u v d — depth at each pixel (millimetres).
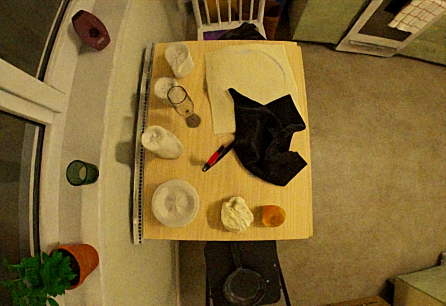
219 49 719
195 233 654
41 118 434
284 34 1550
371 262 1339
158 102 706
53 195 478
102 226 509
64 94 492
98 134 523
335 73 1512
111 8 577
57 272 356
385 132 1458
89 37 483
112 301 549
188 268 1332
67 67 489
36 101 397
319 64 1519
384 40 1274
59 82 466
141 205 697
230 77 698
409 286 1081
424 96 1505
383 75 1519
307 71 1510
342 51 1539
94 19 457
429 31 1103
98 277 476
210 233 654
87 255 436
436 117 1483
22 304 246
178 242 1339
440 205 1390
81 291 470
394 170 1423
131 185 744
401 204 1391
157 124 696
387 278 1322
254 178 676
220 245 918
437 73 1540
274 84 693
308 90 1490
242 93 691
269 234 655
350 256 1346
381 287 1314
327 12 1126
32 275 298
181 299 1304
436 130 1468
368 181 1411
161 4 959
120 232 648
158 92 612
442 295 856
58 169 501
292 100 693
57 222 486
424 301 929
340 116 1469
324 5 1071
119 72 634
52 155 478
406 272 1326
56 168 493
